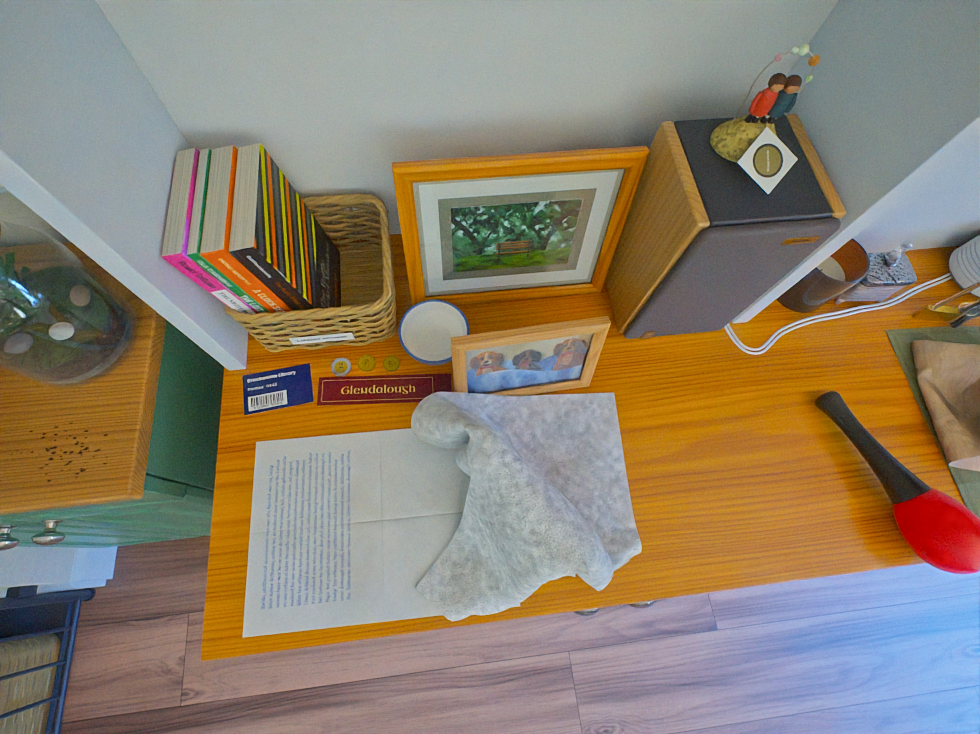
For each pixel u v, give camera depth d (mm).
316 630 507
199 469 673
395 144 550
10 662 987
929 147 385
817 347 652
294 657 1134
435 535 546
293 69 454
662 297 535
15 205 570
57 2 341
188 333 511
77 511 632
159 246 441
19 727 994
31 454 511
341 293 652
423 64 465
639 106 540
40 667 1013
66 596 1089
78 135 349
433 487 566
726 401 619
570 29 449
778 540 556
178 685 1106
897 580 1241
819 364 642
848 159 459
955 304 685
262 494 557
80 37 361
